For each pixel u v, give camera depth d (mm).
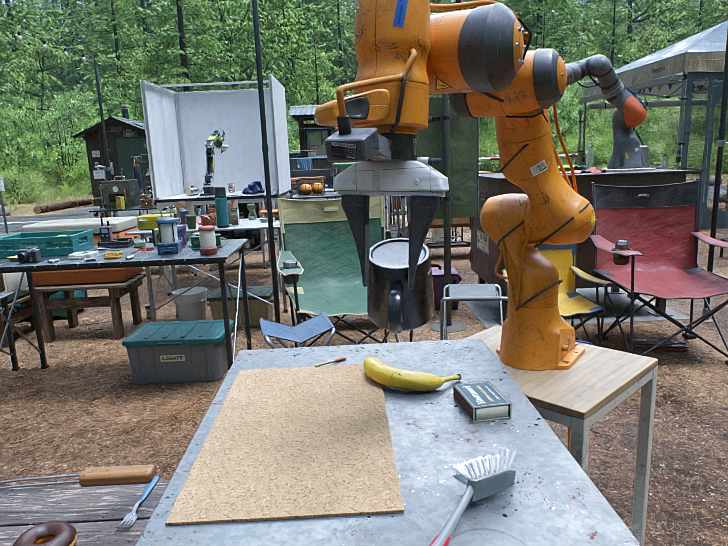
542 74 984
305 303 3061
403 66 624
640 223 3457
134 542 1041
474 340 1163
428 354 1092
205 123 5667
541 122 1125
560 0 28797
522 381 1211
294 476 681
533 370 1269
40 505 1168
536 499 622
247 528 593
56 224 3725
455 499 629
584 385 1177
